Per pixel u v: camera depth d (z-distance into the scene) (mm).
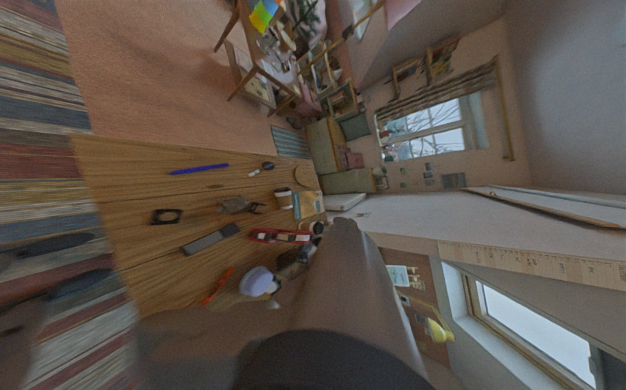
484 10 1083
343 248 65
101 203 209
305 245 532
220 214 332
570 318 598
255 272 358
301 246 523
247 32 790
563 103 861
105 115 620
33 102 497
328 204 1142
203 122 937
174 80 845
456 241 458
